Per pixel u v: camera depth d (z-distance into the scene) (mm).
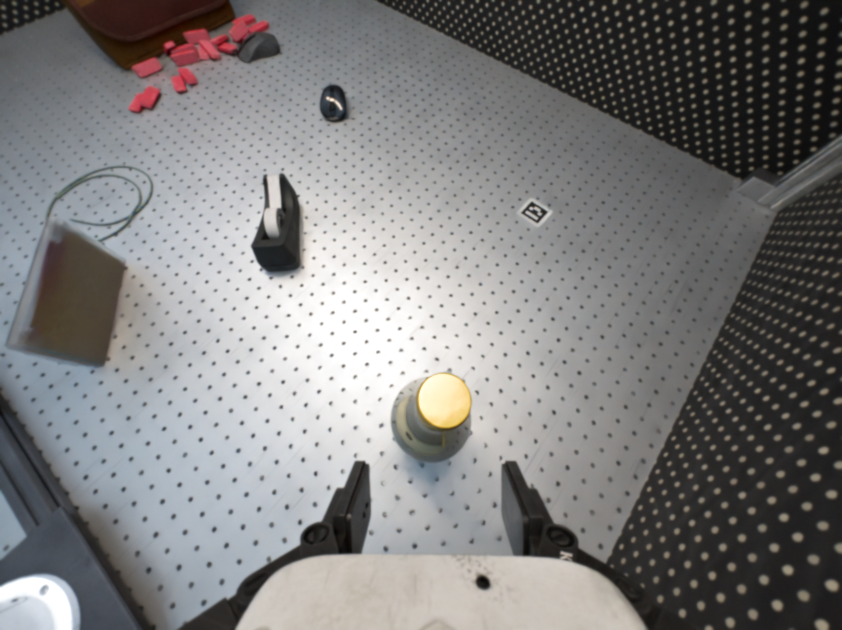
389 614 74
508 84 742
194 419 442
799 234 493
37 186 605
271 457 424
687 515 331
